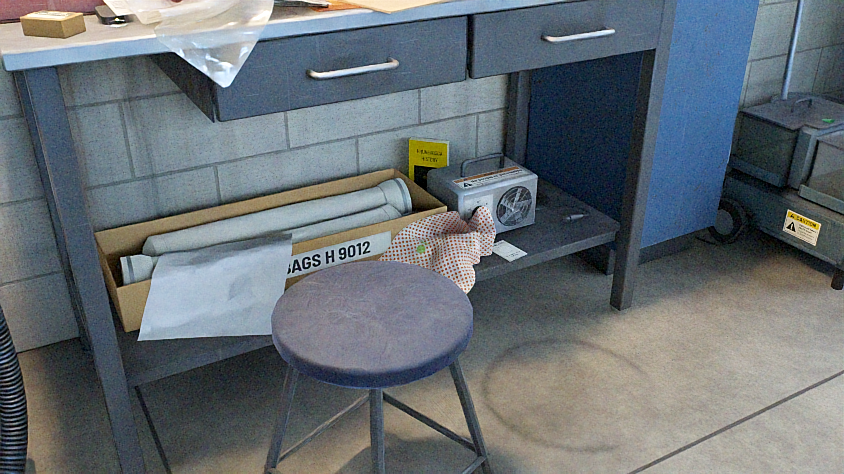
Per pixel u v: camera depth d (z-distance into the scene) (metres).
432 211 1.917
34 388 1.856
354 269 1.403
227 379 1.886
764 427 1.738
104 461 1.644
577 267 2.362
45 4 1.286
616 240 2.078
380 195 2.019
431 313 1.277
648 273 2.331
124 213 1.958
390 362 1.172
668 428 1.735
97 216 1.927
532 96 2.413
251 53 1.312
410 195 2.093
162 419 1.760
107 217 1.941
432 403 1.809
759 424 1.747
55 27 1.176
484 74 1.567
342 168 2.219
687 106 2.098
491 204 1.956
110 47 1.180
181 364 1.566
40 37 1.189
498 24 1.534
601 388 1.857
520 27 1.563
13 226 1.838
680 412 1.782
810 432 1.724
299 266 1.790
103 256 1.708
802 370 1.919
